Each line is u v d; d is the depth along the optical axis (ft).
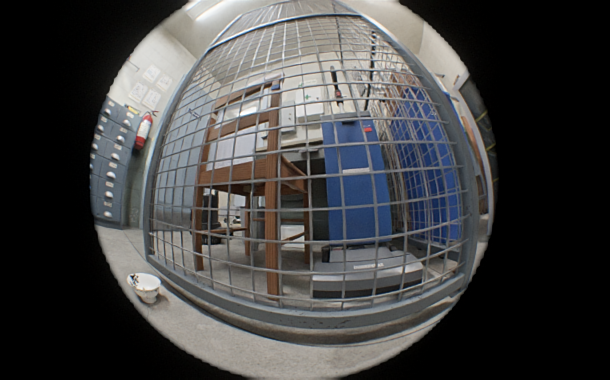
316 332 0.597
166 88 4.069
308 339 0.529
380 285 0.906
